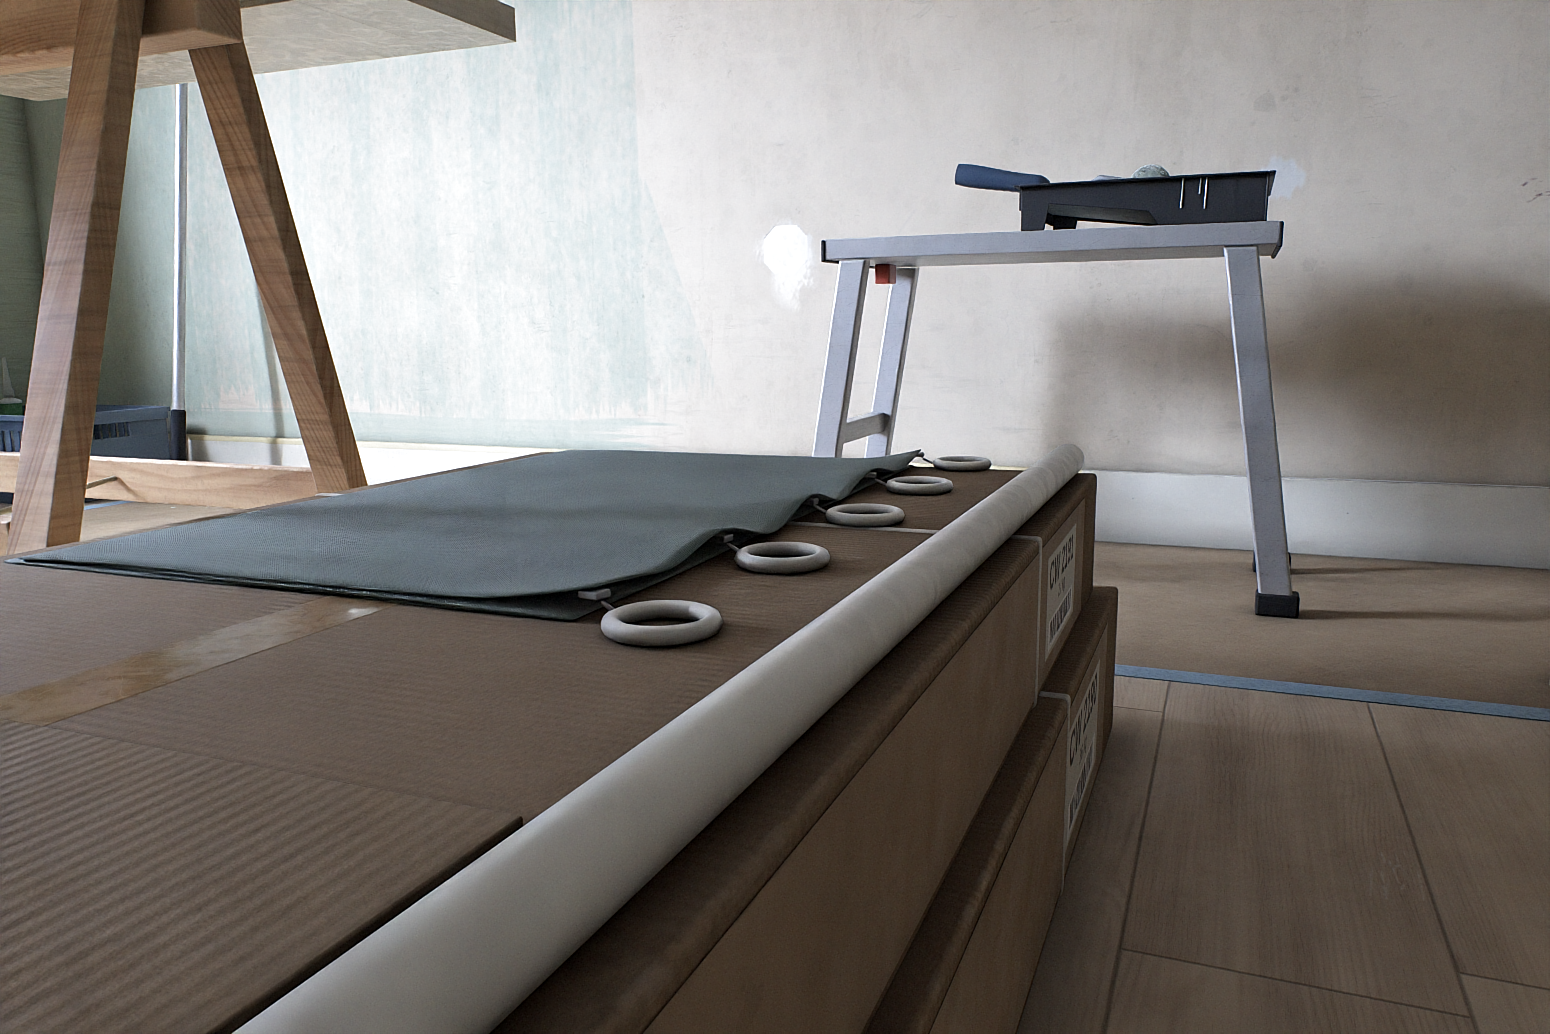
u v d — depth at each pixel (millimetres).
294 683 426
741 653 458
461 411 2447
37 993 220
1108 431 1928
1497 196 1659
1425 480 1756
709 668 438
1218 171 1796
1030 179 1604
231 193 984
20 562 647
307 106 2469
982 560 591
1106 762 979
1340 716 1086
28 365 2853
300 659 456
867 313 2058
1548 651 1285
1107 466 1939
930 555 518
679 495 853
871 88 1987
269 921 246
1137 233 1433
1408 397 1746
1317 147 1738
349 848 280
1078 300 1911
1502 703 1115
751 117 2081
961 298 1987
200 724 383
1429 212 1695
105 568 627
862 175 2019
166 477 1181
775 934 294
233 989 221
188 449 2761
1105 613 941
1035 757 630
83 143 833
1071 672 781
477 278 2373
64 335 821
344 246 2494
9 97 2773
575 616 511
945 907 470
